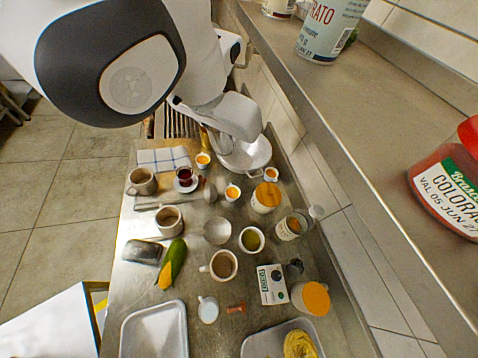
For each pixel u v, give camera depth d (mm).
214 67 203
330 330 526
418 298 124
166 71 146
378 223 146
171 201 656
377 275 434
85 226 1337
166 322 474
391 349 417
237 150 856
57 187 1467
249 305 527
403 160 176
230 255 547
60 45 99
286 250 639
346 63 309
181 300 506
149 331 458
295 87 238
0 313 1011
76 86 111
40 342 503
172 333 464
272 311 528
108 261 1237
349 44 332
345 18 235
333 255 558
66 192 1456
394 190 150
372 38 383
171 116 1054
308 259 634
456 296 107
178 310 491
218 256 583
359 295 489
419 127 221
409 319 375
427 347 348
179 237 602
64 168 1571
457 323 106
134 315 442
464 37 269
